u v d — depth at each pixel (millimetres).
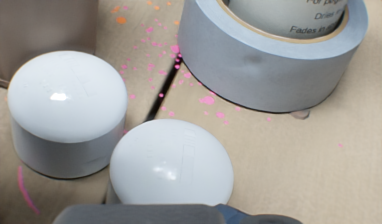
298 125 311
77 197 253
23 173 255
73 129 233
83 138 236
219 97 313
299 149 299
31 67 246
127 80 308
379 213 281
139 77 311
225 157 237
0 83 283
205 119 300
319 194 281
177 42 337
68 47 274
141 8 352
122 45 326
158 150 223
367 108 332
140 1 357
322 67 289
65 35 266
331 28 301
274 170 286
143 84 308
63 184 256
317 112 321
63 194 252
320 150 302
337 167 296
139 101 299
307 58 280
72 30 267
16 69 274
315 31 292
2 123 272
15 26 251
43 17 250
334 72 301
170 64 324
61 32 263
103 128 239
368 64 360
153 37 336
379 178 296
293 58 278
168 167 219
